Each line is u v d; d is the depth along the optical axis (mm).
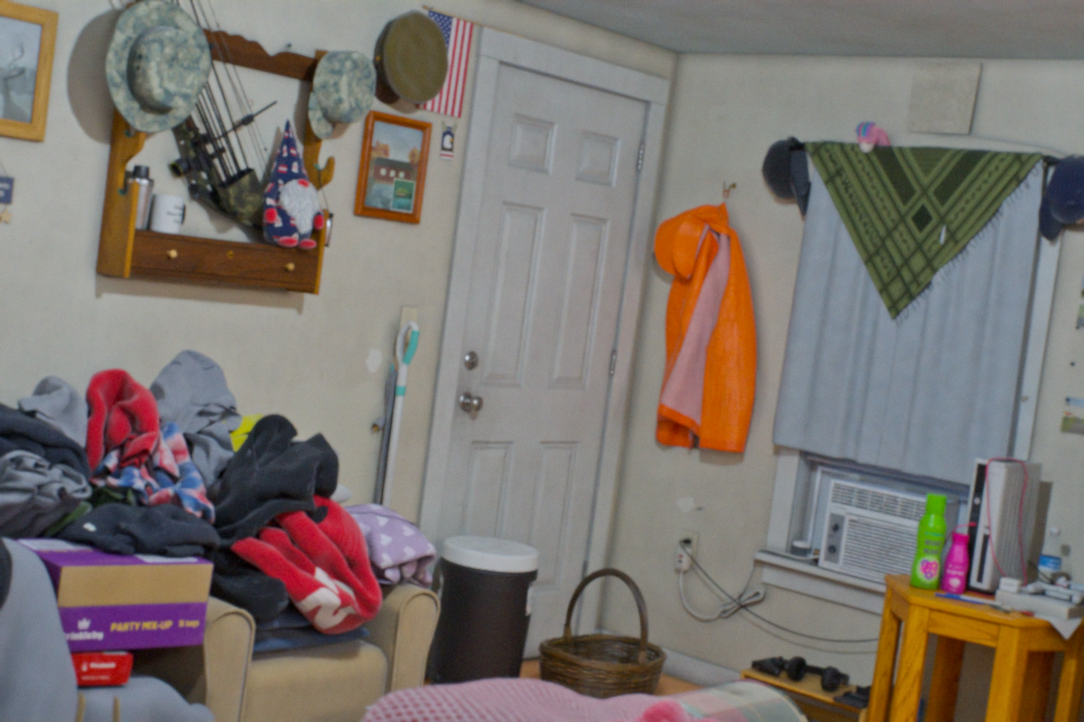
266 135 4509
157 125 4063
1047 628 4401
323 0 4596
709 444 5576
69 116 4031
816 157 5349
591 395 5782
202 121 4229
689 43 5617
